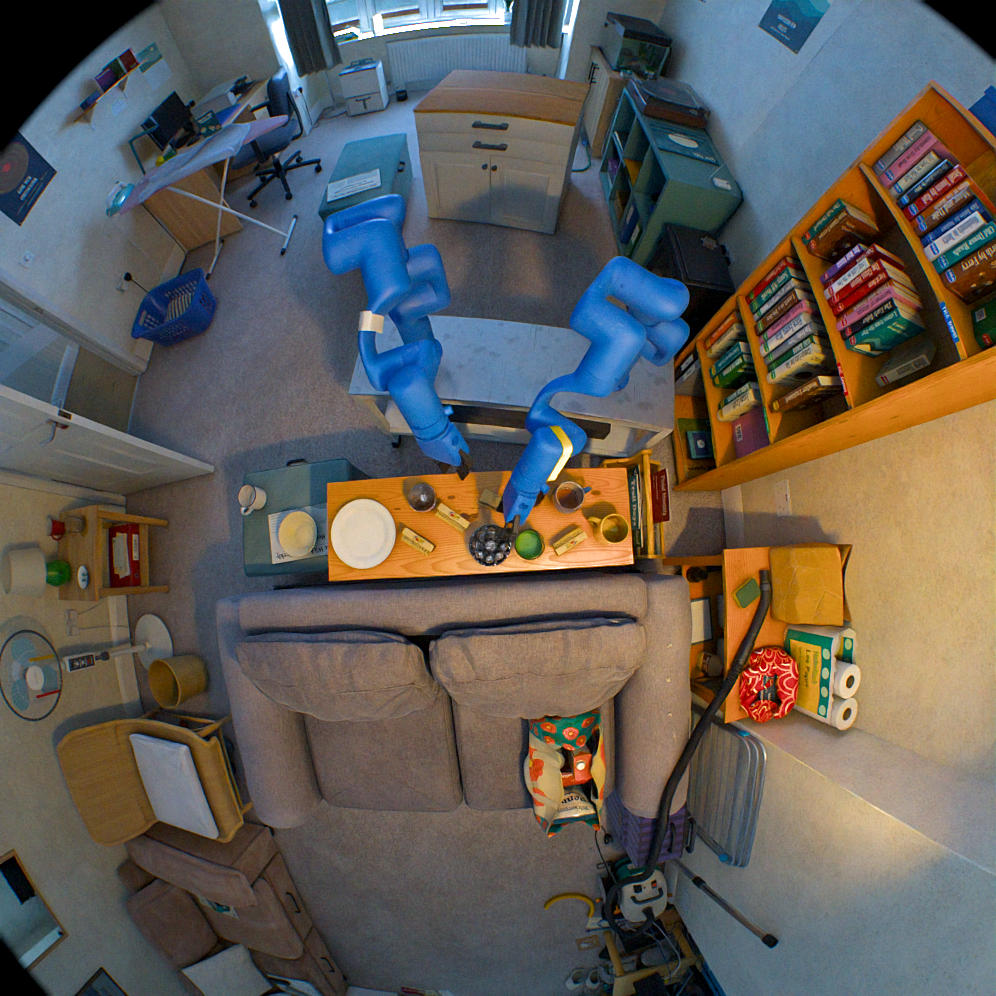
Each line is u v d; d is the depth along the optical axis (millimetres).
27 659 582
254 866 1210
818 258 741
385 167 1354
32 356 947
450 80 1018
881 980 274
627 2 774
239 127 795
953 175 211
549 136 1148
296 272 1675
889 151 320
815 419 1080
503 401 1151
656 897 1379
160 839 1022
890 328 585
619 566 1776
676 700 1151
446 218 1768
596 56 1219
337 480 1286
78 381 1444
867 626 968
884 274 524
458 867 1624
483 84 1031
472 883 1625
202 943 832
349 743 1212
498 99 1029
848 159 581
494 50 1465
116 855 810
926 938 244
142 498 1527
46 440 578
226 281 1622
